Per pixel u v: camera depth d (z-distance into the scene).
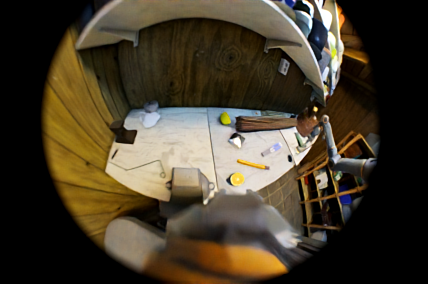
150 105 0.391
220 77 0.463
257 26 0.152
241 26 0.216
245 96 0.579
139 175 0.211
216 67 0.415
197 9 0.093
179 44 0.285
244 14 0.094
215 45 0.317
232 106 0.637
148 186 0.193
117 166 0.172
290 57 0.298
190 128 0.458
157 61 0.322
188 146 0.379
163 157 0.313
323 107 0.494
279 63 0.367
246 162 0.328
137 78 0.348
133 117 0.438
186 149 0.366
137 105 0.491
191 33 0.248
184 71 0.407
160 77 0.399
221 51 0.345
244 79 0.480
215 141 0.415
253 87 0.526
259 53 0.340
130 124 0.390
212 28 0.236
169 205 0.088
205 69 0.417
